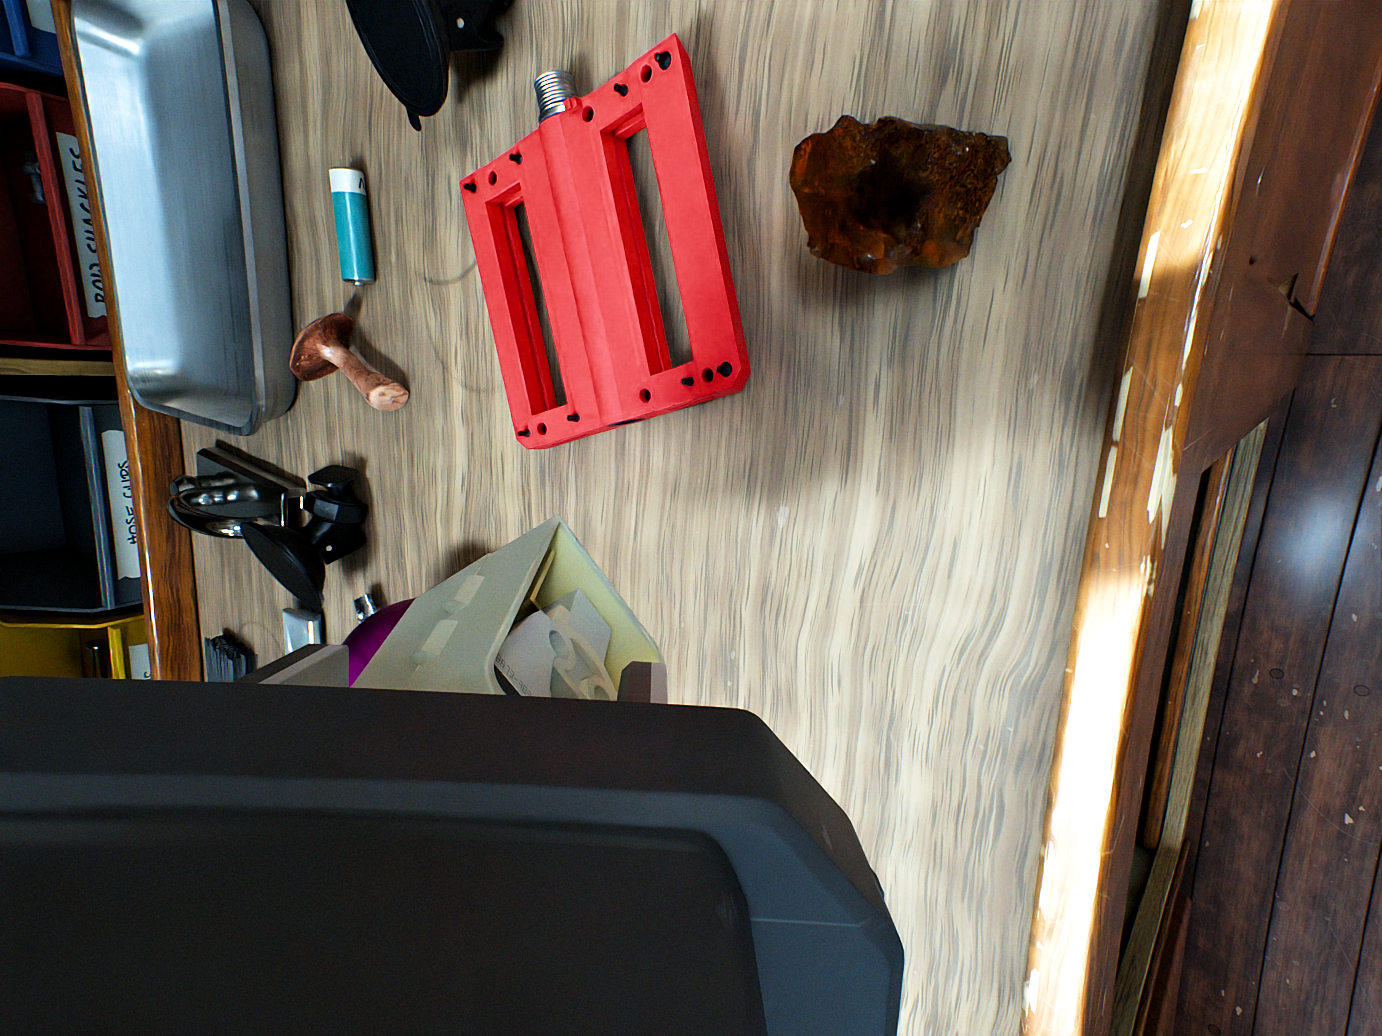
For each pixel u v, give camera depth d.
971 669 0.241
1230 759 0.983
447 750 0.087
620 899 0.069
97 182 0.490
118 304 0.504
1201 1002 1.048
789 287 0.258
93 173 0.495
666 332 0.291
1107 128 0.201
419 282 0.373
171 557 0.556
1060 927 0.219
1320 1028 0.981
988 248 0.221
